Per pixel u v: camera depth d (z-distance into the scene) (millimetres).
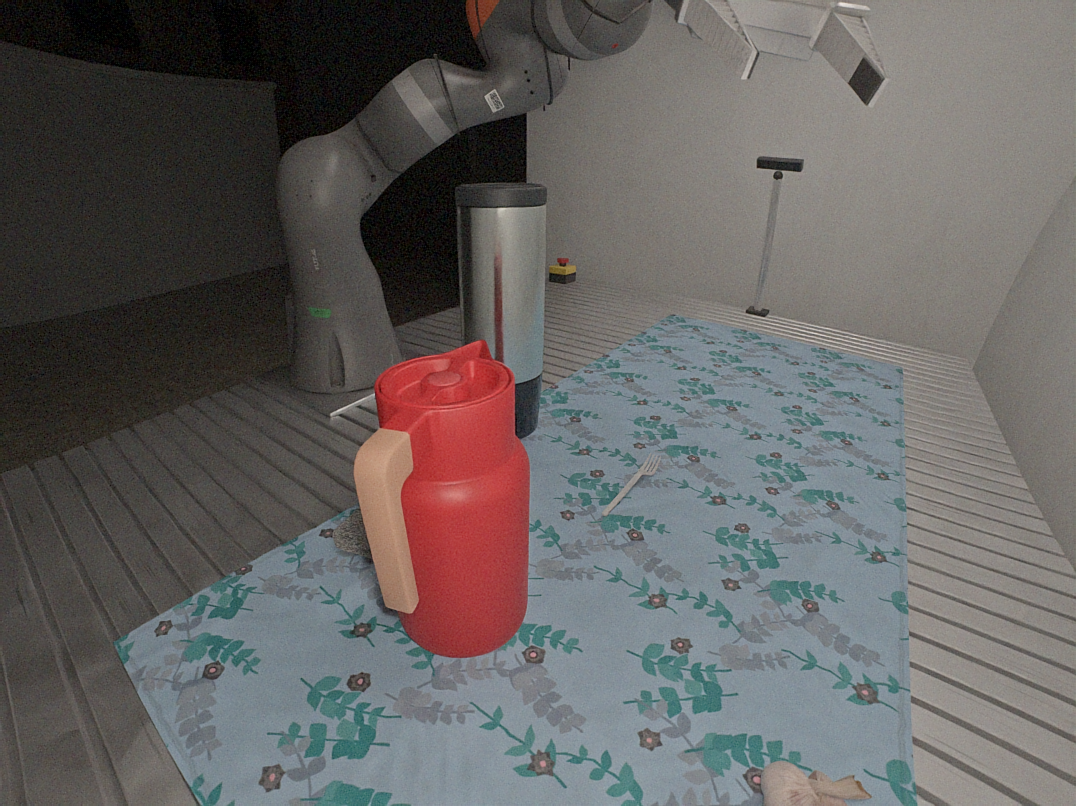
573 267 1696
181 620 447
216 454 731
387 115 746
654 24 1566
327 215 770
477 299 598
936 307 1373
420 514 345
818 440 759
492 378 383
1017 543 535
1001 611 443
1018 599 460
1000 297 1267
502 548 377
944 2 1142
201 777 319
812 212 1507
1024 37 1095
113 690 376
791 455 721
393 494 284
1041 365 905
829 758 329
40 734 345
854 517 585
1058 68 1083
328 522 594
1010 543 529
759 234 1645
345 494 647
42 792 313
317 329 878
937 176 1259
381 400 336
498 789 323
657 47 1593
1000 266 1244
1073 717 357
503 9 636
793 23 316
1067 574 489
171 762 328
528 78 737
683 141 1680
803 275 1602
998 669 393
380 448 280
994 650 405
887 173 1329
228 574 509
